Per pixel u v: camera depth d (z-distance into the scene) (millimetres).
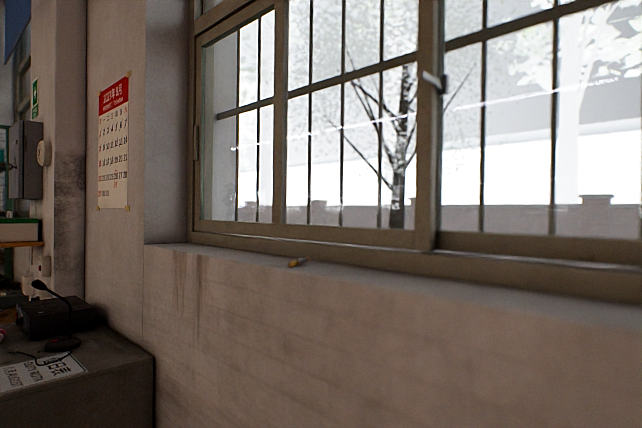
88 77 1694
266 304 799
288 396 750
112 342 1295
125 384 1116
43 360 1129
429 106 714
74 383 1022
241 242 1126
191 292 1026
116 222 1436
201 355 988
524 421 454
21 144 1728
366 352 617
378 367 600
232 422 886
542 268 575
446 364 522
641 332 382
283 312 761
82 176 1704
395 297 579
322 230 906
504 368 470
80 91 1694
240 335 865
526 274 590
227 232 1193
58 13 1631
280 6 1018
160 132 1293
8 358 1146
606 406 399
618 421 392
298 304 730
